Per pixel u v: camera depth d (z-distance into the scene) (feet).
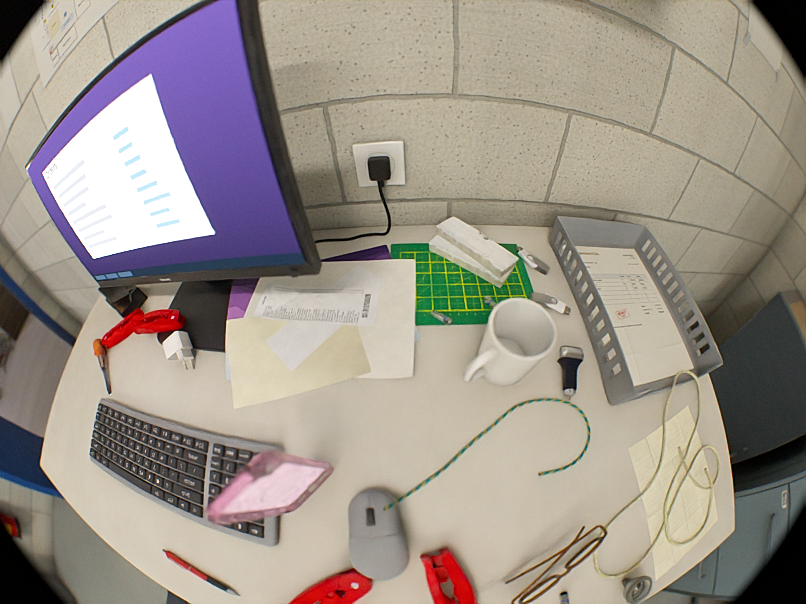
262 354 1.218
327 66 0.974
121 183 0.643
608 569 0.465
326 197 1.611
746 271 1.799
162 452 0.822
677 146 1.012
